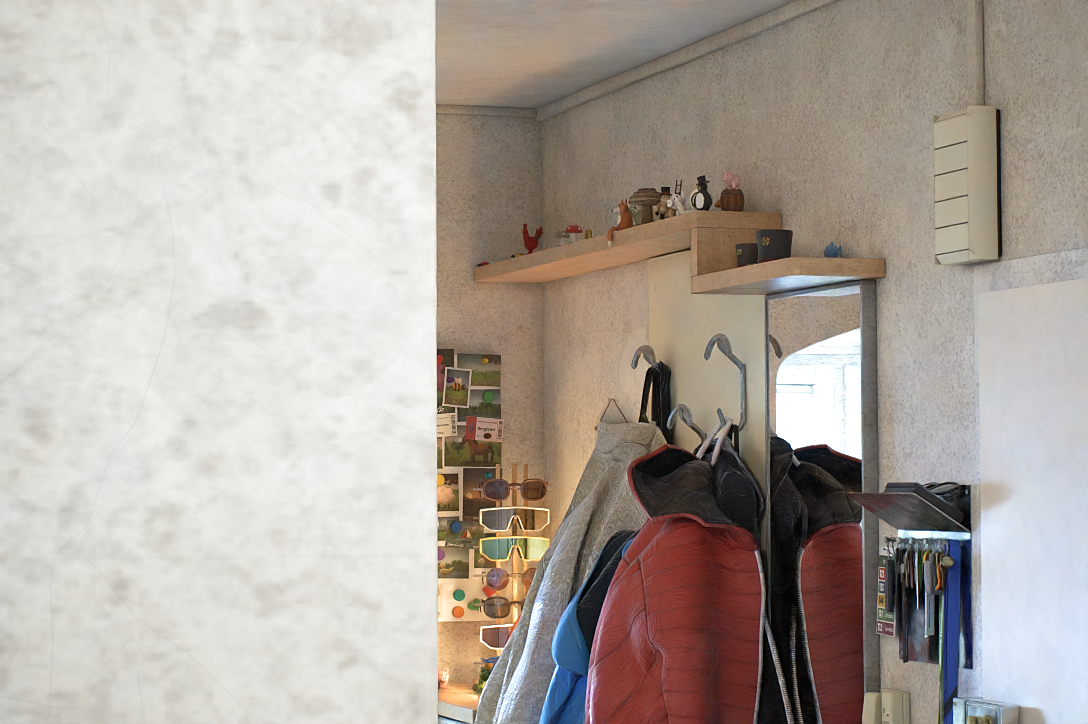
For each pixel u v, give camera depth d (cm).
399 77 38.4
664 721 463.3
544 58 535.8
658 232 492.7
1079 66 381.7
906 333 433.0
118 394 37.0
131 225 37.1
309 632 37.7
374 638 37.9
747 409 489.4
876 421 442.4
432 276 38.4
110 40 37.1
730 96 503.7
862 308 442.5
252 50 37.8
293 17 38.0
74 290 36.8
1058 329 382.6
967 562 412.1
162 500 37.1
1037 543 387.8
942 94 421.8
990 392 401.7
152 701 36.9
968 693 411.8
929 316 425.3
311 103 38.0
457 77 560.5
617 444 521.0
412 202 38.4
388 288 38.2
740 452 492.3
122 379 37.0
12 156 36.7
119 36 37.2
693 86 521.4
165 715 37.0
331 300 38.0
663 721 463.3
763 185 488.6
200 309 37.4
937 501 411.0
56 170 36.8
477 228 603.2
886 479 439.5
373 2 38.3
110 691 36.8
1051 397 384.4
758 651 470.5
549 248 587.3
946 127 408.8
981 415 404.3
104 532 36.8
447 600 595.5
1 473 36.4
